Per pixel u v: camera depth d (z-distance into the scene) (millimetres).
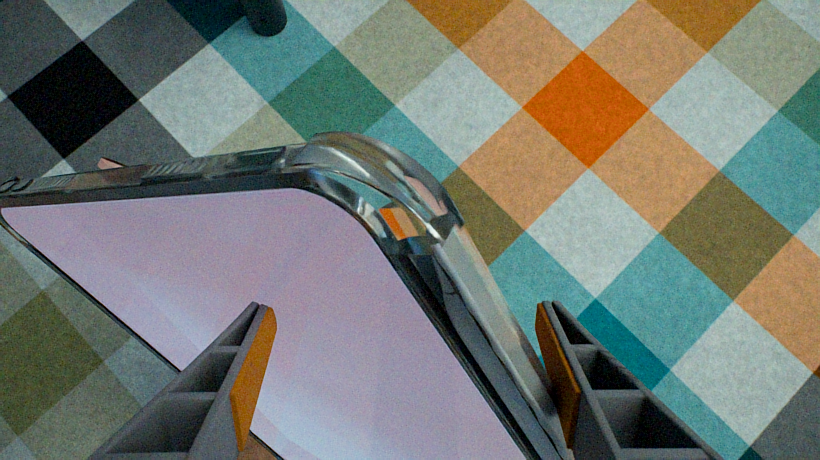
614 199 364
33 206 151
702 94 381
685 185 367
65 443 329
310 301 122
